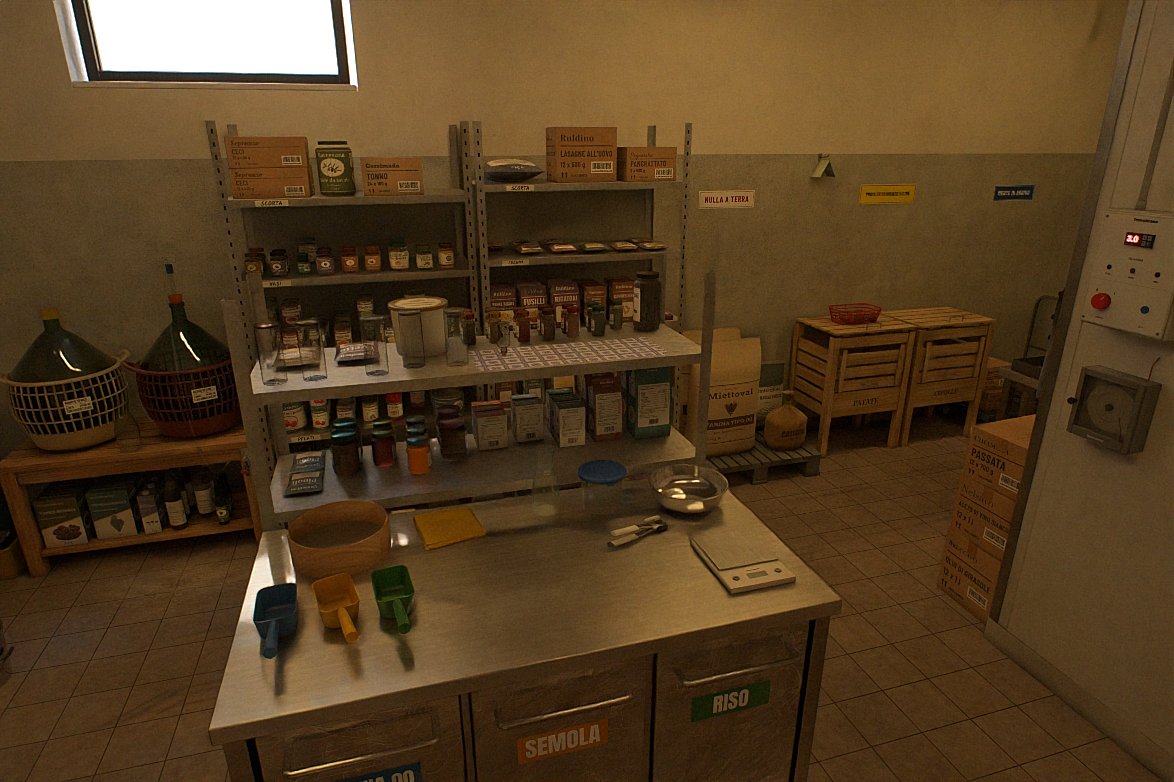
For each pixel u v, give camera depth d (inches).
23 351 128.90
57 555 130.59
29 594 119.07
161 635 109.06
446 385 73.76
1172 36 74.29
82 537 125.35
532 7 134.64
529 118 141.19
